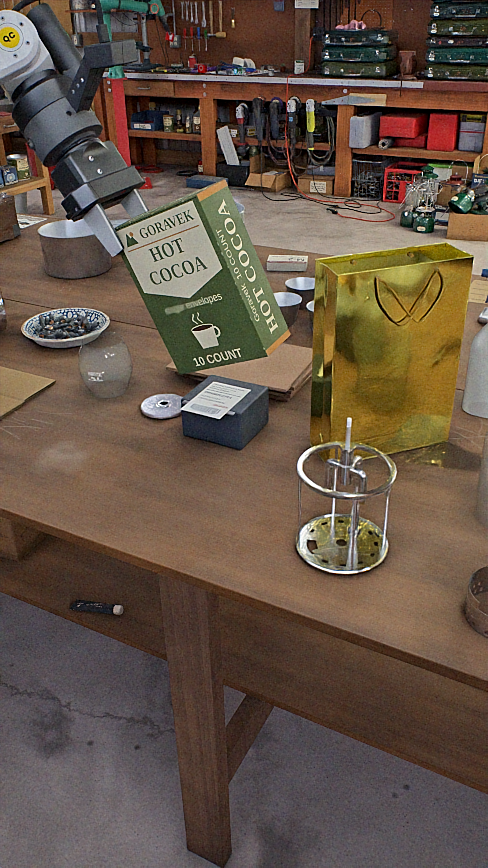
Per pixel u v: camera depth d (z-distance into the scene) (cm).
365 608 94.3
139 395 145.6
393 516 110.7
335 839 155.6
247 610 176.5
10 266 216.9
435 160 606.0
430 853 152.7
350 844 154.6
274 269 208.7
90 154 89.5
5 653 201.4
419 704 152.4
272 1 649.1
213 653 119.7
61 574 188.8
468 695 154.1
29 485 119.5
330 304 109.9
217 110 726.7
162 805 162.8
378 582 98.4
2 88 86.9
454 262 111.0
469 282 113.7
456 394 143.5
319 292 112.8
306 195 645.8
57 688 190.9
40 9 88.0
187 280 89.1
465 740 144.9
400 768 169.5
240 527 109.1
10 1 771.6
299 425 134.4
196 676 123.2
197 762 135.9
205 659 119.7
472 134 578.7
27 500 115.9
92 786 167.1
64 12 748.0
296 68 629.0
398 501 113.9
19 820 160.5
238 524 109.7
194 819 146.5
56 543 199.5
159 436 132.0
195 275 88.1
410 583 98.1
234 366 148.1
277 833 156.9
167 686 190.8
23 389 147.2
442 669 86.6
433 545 104.7
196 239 85.2
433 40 552.6
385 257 115.7
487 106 553.4
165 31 707.6
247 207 613.7
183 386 148.6
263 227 560.7
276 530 108.3
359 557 101.9
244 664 162.4
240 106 634.0
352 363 113.7
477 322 174.1
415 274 109.7
